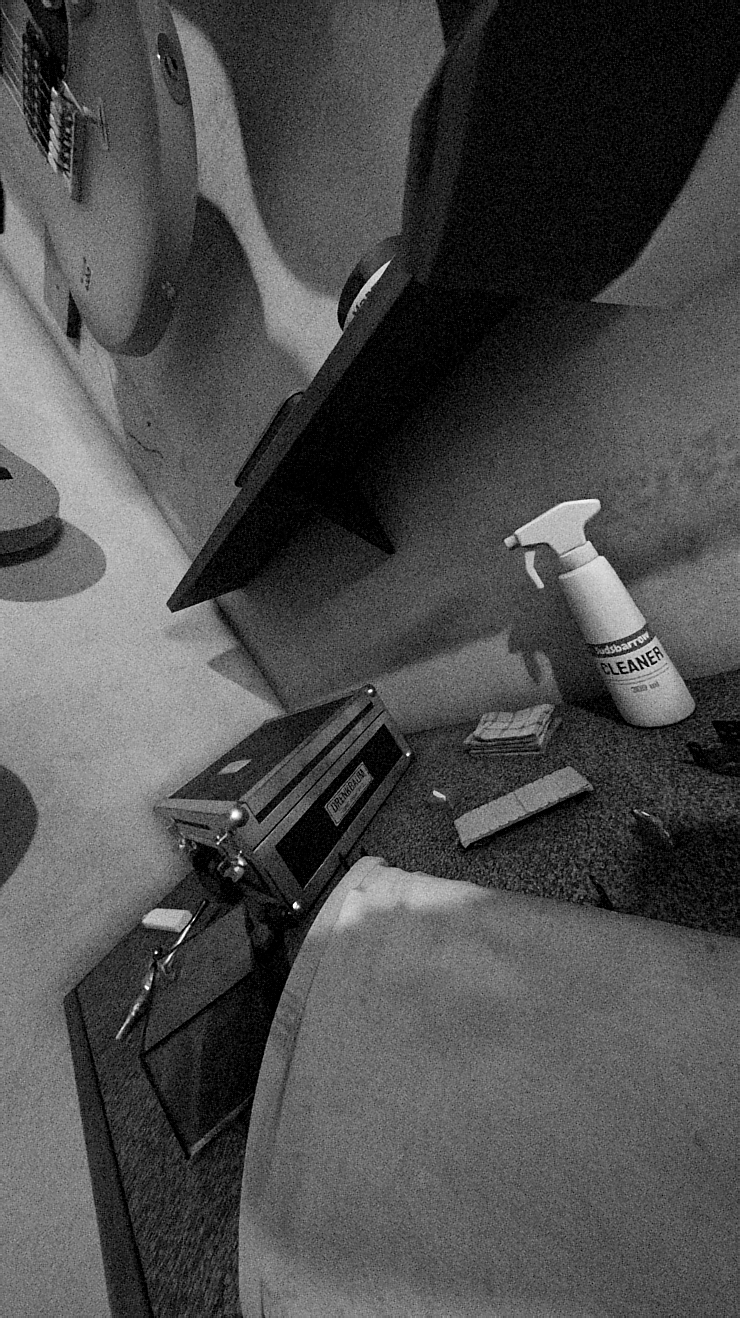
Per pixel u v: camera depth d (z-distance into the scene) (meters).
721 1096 0.054
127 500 0.793
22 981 0.470
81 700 0.614
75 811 0.561
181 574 0.818
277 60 0.362
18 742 0.545
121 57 0.322
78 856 0.546
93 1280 0.429
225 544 0.478
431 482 0.446
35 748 0.555
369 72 0.327
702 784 0.263
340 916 0.121
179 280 0.426
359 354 0.273
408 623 0.556
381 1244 0.068
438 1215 0.063
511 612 0.456
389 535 0.511
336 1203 0.075
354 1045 0.090
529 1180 0.058
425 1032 0.082
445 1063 0.074
